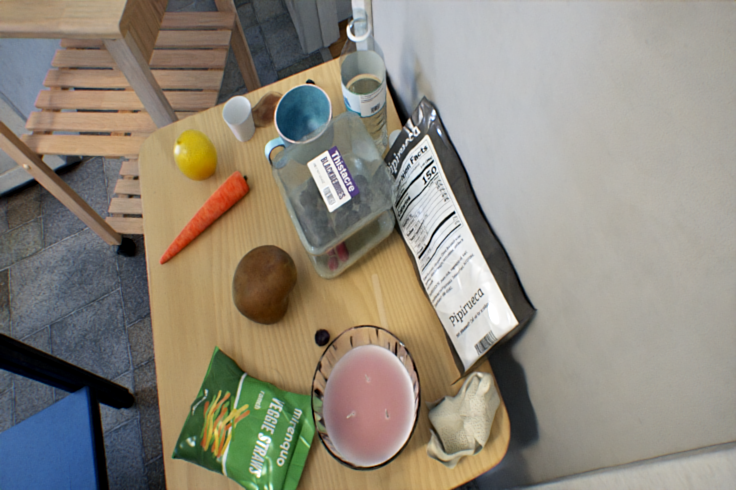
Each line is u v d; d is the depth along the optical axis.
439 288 0.570
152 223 0.690
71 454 1.090
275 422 0.539
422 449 0.552
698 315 0.281
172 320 0.631
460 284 0.549
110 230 1.432
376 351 0.536
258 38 1.894
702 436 0.312
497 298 0.515
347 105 0.625
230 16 1.281
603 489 0.453
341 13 1.878
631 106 0.280
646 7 0.247
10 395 1.391
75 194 1.279
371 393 0.519
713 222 0.249
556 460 0.597
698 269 0.270
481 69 0.454
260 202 0.694
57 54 1.263
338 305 0.626
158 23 1.115
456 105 0.545
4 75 1.381
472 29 0.446
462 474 0.539
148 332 1.442
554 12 0.321
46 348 1.440
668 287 0.298
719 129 0.229
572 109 0.336
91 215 1.345
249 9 1.962
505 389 0.715
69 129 1.163
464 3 0.445
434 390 0.577
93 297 1.497
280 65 1.831
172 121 0.975
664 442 0.356
